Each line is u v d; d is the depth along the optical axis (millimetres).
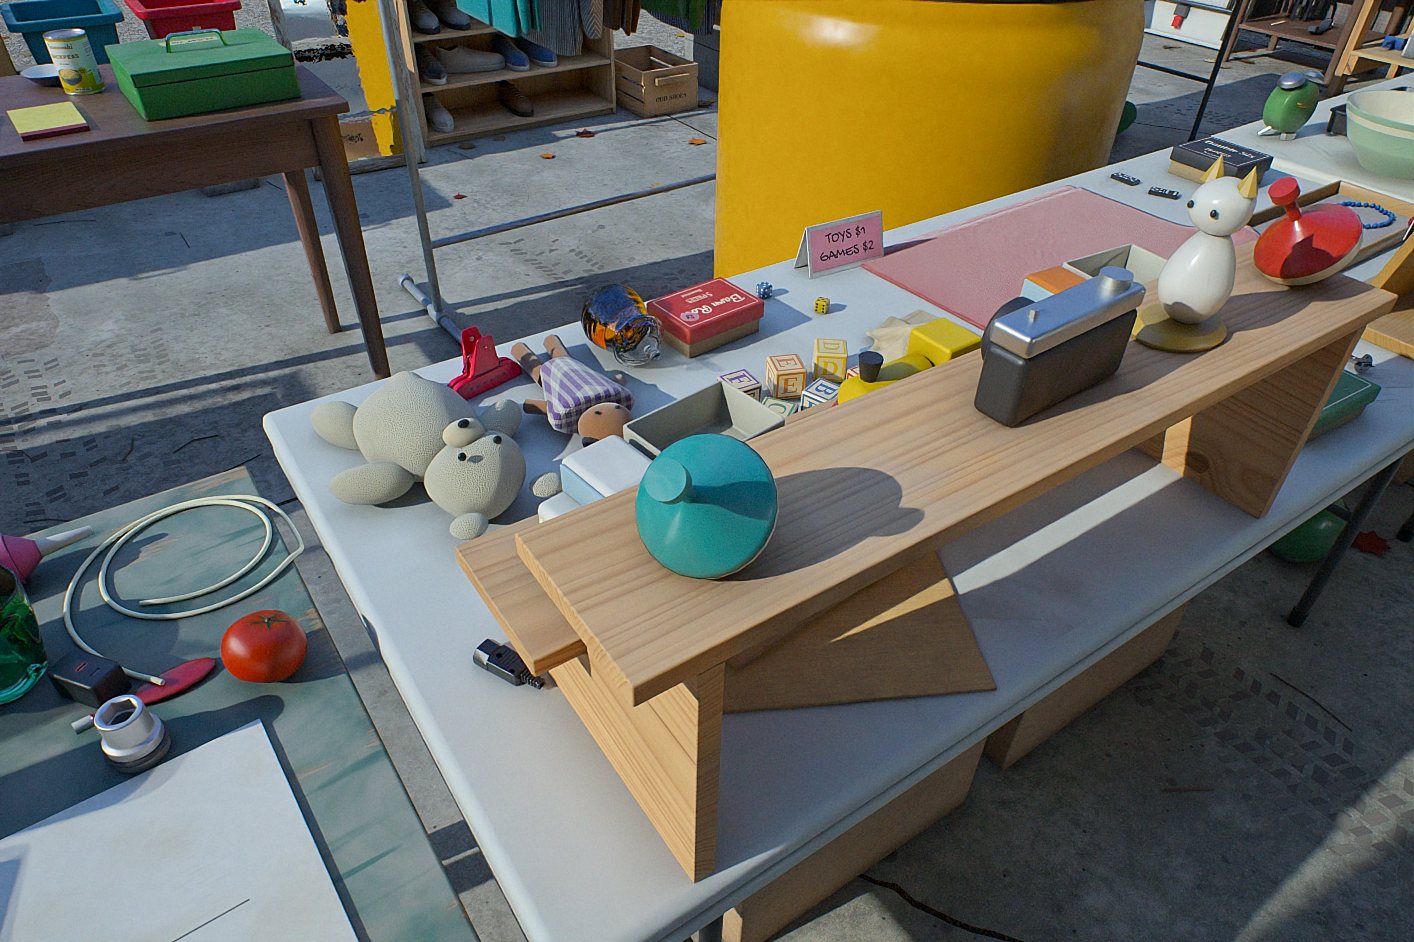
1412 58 4450
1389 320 1254
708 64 4543
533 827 663
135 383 2431
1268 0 5437
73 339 2600
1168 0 5565
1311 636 1812
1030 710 1467
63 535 869
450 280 2929
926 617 827
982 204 1594
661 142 3983
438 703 747
